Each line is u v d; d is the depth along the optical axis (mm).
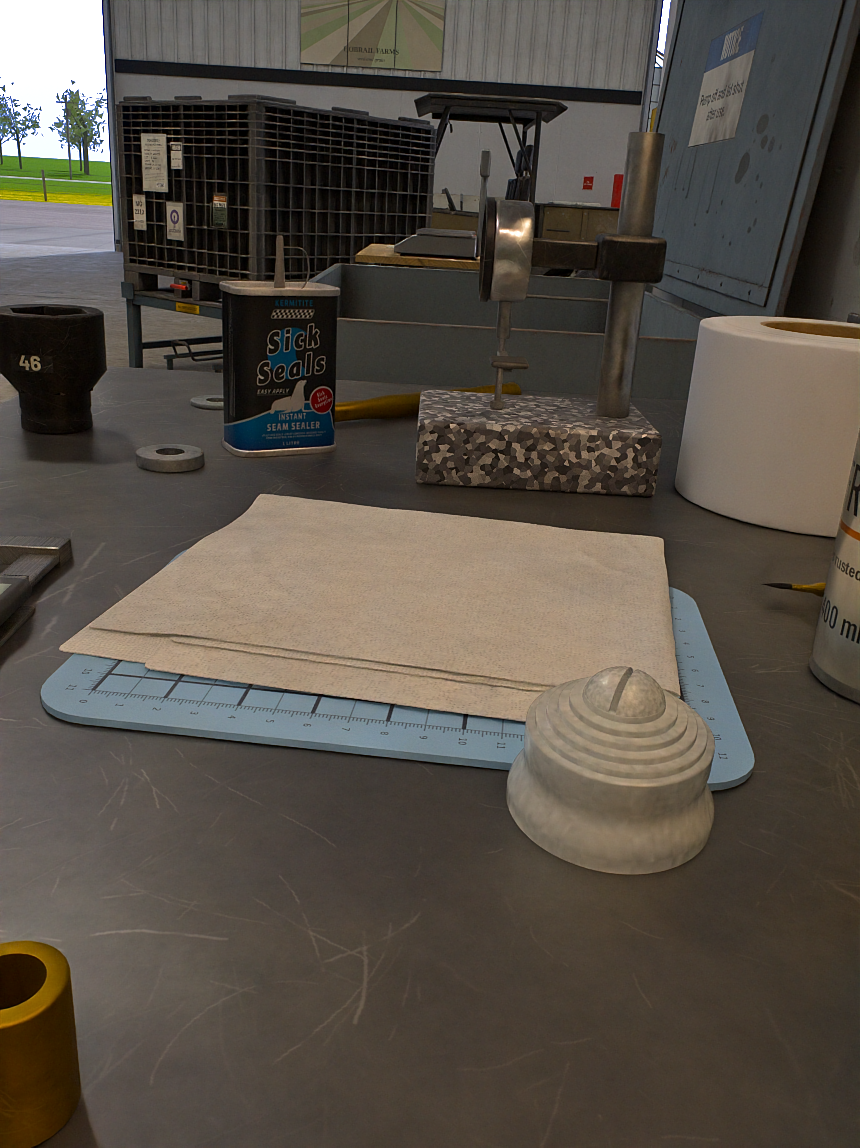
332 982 224
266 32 14608
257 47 14679
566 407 669
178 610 397
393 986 224
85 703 330
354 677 354
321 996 220
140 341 5918
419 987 224
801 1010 224
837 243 1066
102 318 679
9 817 274
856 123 1035
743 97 1273
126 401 798
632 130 15014
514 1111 195
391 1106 194
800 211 1019
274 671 354
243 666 357
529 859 270
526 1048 210
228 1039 207
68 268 12282
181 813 281
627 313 620
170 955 229
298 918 243
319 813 285
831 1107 200
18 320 643
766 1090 203
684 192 1514
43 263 12762
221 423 744
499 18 14506
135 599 408
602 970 232
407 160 5771
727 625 433
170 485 584
